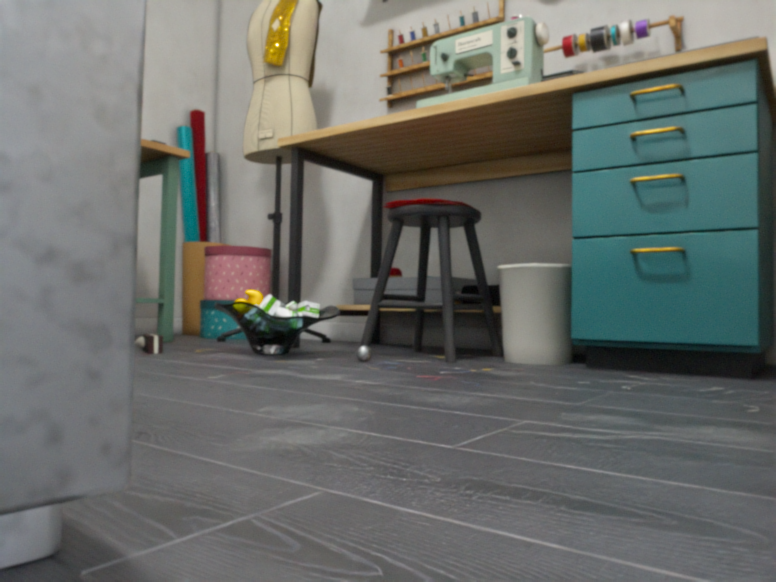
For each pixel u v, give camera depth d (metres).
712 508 0.428
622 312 1.465
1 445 0.278
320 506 0.421
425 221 1.875
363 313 2.469
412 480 0.491
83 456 0.306
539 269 1.628
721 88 1.354
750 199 1.314
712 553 0.346
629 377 1.334
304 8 2.430
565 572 0.319
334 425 0.720
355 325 2.677
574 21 2.152
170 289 2.351
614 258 1.481
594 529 0.384
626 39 1.940
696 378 1.332
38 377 0.290
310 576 0.309
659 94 1.432
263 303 1.677
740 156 1.328
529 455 0.584
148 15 2.979
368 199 2.670
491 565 0.327
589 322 1.511
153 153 2.328
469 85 2.394
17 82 0.284
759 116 1.338
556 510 0.421
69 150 0.302
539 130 1.912
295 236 2.146
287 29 2.405
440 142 2.072
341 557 0.334
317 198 2.849
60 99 0.299
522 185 2.248
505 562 0.331
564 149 2.126
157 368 1.344
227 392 0.984
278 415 0.780
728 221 1.338
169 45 3.078
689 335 1.376
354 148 2.169
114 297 0.319
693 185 1.382
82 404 0.306
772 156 1.782
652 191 1.434
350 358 1.735
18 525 0.311
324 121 2.841
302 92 2.452
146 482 0.469
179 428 0.683
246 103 3.171
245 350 1.982
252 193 3.116
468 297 1.788
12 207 0.282
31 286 0.288
